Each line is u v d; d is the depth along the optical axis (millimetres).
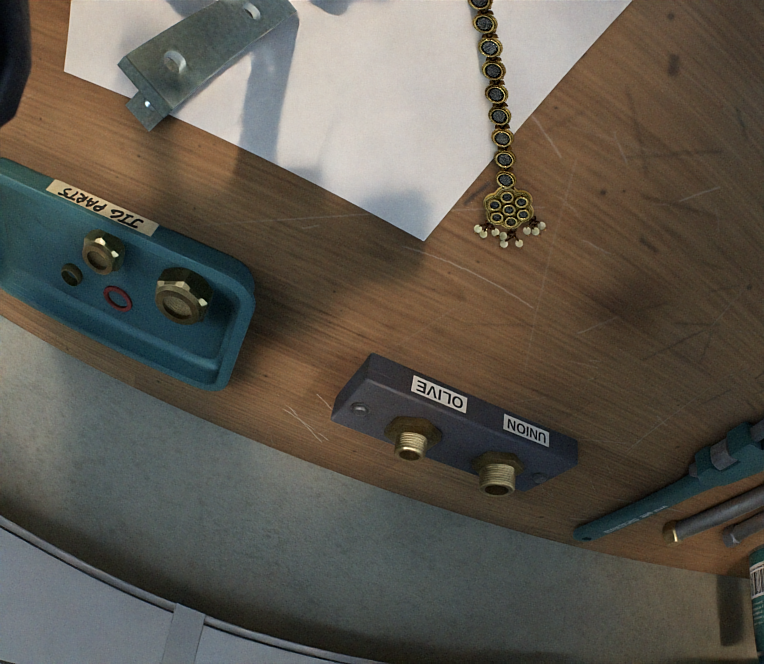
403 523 483
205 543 386
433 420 333
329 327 312
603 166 201
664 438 352
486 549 507
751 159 177
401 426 329
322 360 339
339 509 461
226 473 429
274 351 340
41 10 164
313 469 471
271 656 323
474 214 233
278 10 149
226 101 201
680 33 146
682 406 319
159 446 411
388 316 296
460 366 321
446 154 209
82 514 343
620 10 145
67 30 172
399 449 327
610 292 255
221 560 384
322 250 265
